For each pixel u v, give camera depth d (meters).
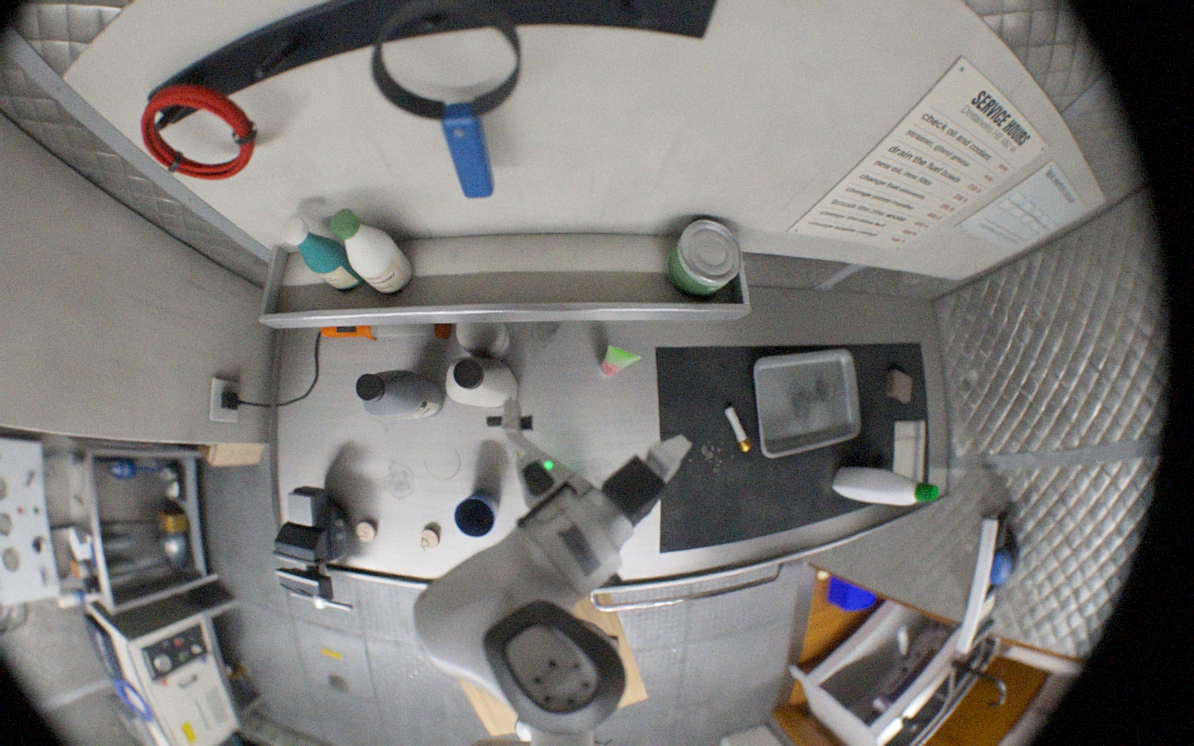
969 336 0.642
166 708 0.520
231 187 0.356
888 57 0.173
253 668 1.261
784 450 0.696
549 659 0.203
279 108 0.261
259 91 0.232
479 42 0.235
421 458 0.727
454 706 1.293
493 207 0.486
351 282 0.522
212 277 0.566
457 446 0.733
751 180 0.402
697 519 0.694
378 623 1.393
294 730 1.163
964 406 0.652
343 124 0.304
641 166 0.399
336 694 1.271
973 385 0.621
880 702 0.684
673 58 0.246
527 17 0.205
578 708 0.179
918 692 0.553
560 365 0.765
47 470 0.571
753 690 1.272
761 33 0.201
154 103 0.149
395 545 0.687
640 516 0.315
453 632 0.228
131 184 0.289
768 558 0.672
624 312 0.505
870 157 0.305
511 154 0.381
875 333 0.777
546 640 0.212
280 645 1.322
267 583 1.407
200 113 0.227
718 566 0.673
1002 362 0.510
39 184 0.137
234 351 0.642
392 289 0.519
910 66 0.170
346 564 0.674
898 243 0.485
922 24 0.123
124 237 0.330
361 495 0.709
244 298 0.674
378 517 0.699
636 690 0.666
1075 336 0.246
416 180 0.415
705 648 1.357
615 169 0.407
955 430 0.680
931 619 1.087
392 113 0.303
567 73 0.271
